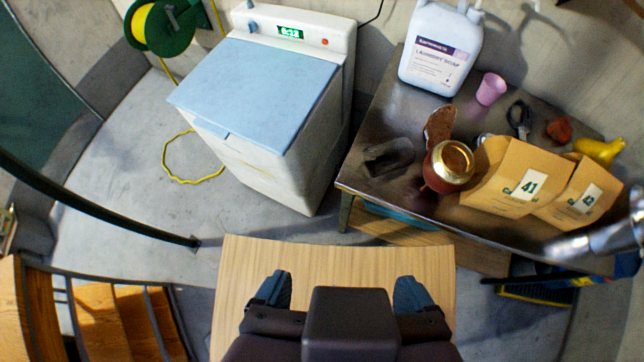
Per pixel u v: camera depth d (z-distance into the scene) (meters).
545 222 0.416
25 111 0.893
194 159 1.494
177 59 1.680
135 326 0.707
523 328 0.798
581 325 0.600
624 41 0.297
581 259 0.341
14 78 0.731
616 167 0.567
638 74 0.307
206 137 0.843
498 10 0.517
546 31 0.469
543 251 0.380
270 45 0.808
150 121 1.691
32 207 1.012
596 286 0.664
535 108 0.598
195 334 0.909
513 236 0.413
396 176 0.513
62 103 1.236
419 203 0.477
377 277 0.449
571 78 0.510
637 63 0.293
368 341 0.055
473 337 0.844
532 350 0.696
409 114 0.599
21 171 0.284
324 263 0.471
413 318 0.087
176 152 1.527
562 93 0.567
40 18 0.800
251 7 0.808
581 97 0.524
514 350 0.735
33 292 0.250
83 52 1.297
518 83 0.653
